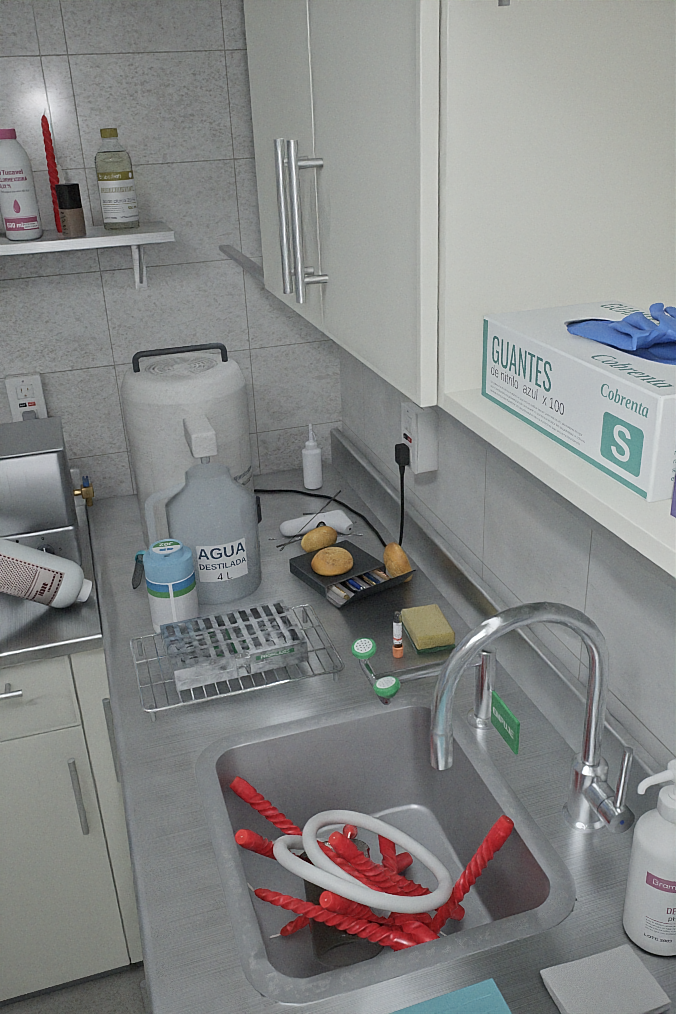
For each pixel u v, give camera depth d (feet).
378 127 2.548
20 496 5.268
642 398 1.781
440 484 5.201
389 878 3.588
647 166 2.465
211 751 3.971
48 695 5.038
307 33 3.042
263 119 3.827
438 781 4.233
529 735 3.990
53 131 5.495
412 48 2.237
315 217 3.308
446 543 5.086
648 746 3.516
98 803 5.505
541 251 2.470
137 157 5.816
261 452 6.899
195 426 5.045
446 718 3.059
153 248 6.069
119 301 6.139
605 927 3.063
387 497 5.830
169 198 5.974
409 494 5.750
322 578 5.194
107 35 5.495
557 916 3.104
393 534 5.835
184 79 5.719
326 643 4.732
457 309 2.463
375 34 2.457
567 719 3.894
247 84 5.841
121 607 5.162
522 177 2.369
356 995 2.869
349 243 2.972
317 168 3.184
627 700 3.610
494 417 2.340
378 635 4.782
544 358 2.129
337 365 6.804
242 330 6.477
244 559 5.088
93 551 5.837
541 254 2.474
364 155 2.696
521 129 2.317
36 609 5.181
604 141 2.398
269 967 2.968
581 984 2.810
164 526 5.548
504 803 3.607
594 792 3.347
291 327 6.577
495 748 3.920
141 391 5.216
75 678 5.047
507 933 3.049
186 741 4.050
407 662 4.543
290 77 3.327
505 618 2.981
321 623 4.915
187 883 3.311
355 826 4.091
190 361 5.570
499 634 2.984
